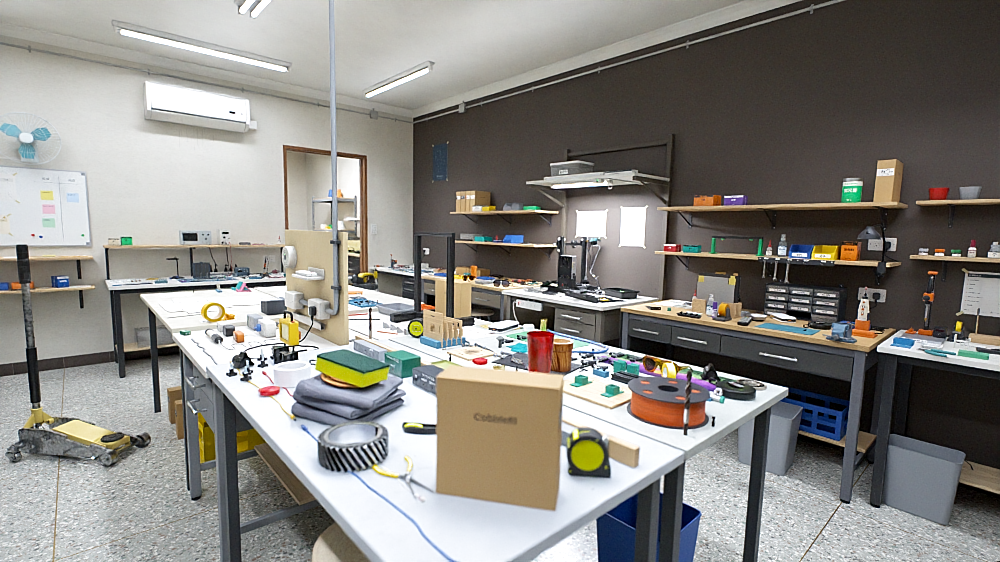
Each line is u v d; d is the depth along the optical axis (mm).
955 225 2348
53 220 3839
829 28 2686
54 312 3907
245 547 1823
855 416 2165
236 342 1931
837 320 2607
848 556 1847
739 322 2525
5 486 2202
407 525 735
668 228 3461
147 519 1981
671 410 1127
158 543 1834
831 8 2673
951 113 2336
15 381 3632
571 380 1441
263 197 4884
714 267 3247
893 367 2106
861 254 2635
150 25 3514
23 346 3804
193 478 2109
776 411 2656
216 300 2835
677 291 3457
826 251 2678
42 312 3859
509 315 3764
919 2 2400
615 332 3309
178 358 4346
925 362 2033
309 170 8615
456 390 796
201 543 1840
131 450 2576
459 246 5385
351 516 755
